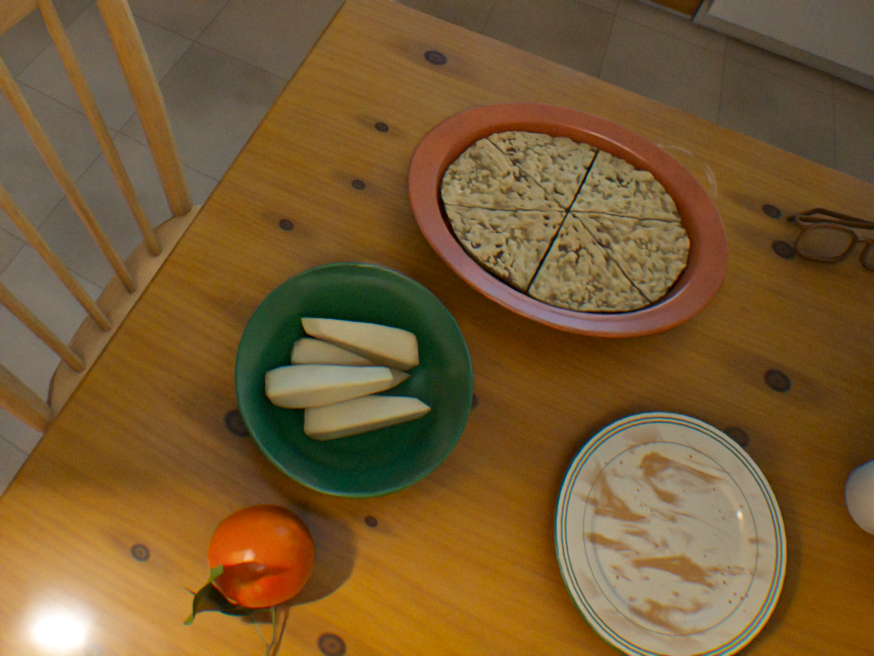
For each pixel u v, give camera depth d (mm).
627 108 682
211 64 1681
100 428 463
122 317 816
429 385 474
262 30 1765
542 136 606
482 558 416
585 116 608
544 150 594
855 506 419
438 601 397
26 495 428
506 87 694
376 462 440
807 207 607
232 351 507
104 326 795
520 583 405
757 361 508
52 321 1238
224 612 369
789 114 1649
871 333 520
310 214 589
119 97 1600
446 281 553
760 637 372
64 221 1380
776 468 450
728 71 1740
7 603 380
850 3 1519
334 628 385
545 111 612
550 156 590
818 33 1606
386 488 399
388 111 667
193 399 481
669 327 477
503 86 694
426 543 422
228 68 1676
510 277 511
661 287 514
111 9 694
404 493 444
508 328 527
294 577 365
